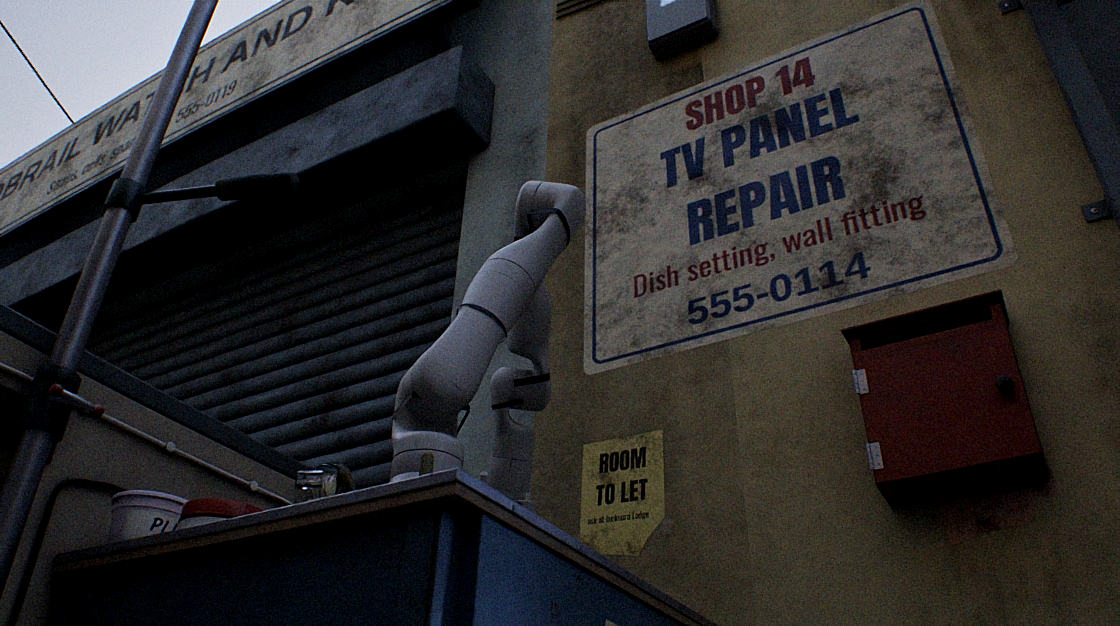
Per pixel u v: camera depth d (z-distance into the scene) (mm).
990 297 1597
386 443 2488
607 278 2265
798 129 2196
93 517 968
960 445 1492
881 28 2228
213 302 3339
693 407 1939
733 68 2429
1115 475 1449
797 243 2022
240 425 2867
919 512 1588
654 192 2338
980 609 1455
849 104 2155
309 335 2931
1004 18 2050
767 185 2155
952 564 1514
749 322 1978
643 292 2179
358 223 3151
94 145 3856
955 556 1519
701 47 2541
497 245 2551
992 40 2035
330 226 3168
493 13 3219
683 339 2045
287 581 742
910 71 2111
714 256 2125
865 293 1869
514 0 3191
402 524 710
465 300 1253
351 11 3192
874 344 1744
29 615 871
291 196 3032
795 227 2048
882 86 2131
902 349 1634
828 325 1875
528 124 2771
